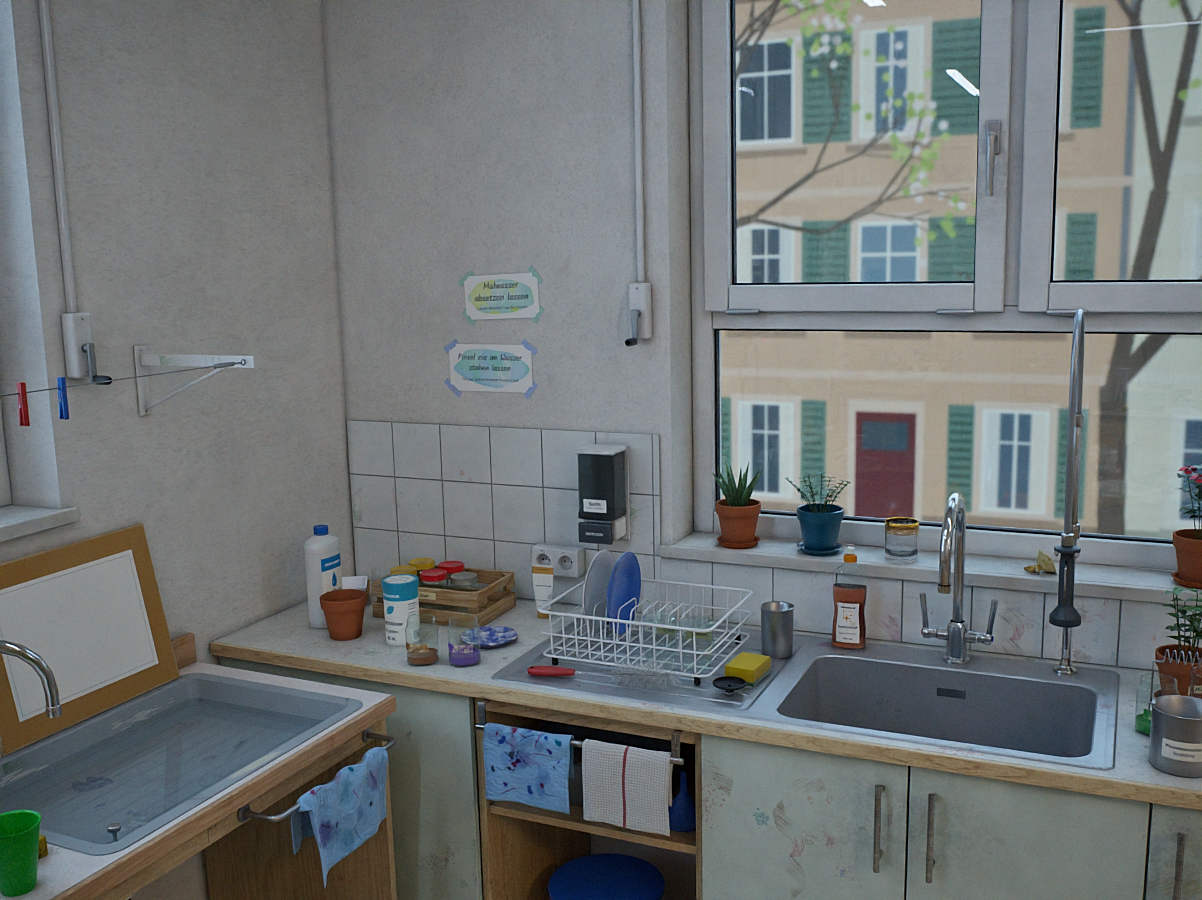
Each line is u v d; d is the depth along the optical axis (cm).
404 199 298.0
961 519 241.8
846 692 254.3
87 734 230.1
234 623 281.1
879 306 263.7
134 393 249.1
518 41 277.4
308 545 278.8
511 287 289.0
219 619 276.3
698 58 274.0
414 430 307.6
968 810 205.5
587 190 276.4
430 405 305.1
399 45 291.1
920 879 211.4
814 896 220.9
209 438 270.3
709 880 229.9
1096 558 255.3
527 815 249.7
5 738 215.6
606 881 264.1
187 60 257.7
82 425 237.1
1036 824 200.8
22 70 219.6
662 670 242.0
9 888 166.8
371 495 317.1
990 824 204.2
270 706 247.0
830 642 262.5
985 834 204.9
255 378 283.5
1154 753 195.6
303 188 295.9
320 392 306.5
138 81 245.4
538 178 281.2
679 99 271.7
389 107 295.3
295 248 294.4
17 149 221.9
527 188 282.9
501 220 287.3
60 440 232.3
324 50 300.4
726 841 226.9
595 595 268.8
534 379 290.8
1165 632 238.0
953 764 202.7
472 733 249.2
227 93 269.5
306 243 298.2
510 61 279.2
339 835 218.5
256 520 286.4
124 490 248.0
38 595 226.4
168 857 190.2
